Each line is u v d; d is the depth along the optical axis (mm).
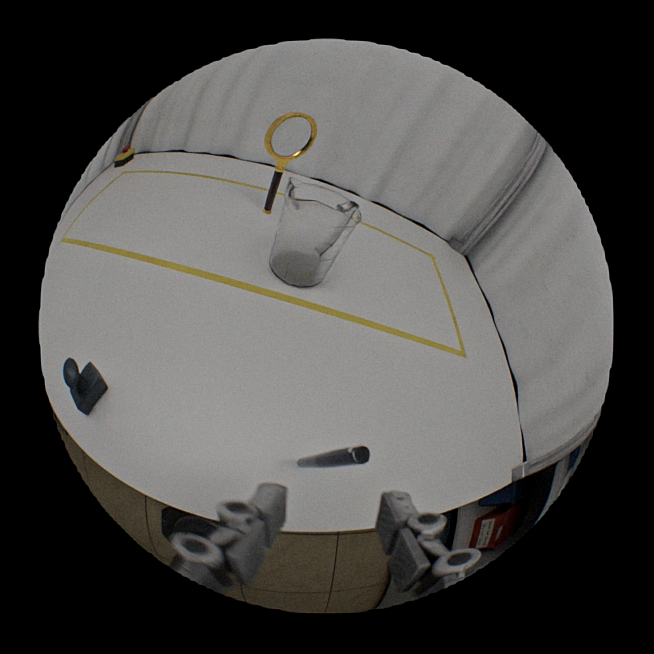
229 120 492
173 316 279
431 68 245
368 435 295
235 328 308
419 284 543
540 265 479
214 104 421
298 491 225
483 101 293
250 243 406
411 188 682
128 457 163
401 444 303
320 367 326
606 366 155
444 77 266
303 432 268
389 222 682
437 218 770
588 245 246
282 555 621
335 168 659
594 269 238
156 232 338
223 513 57
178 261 327
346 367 341
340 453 151
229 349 289
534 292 489
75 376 122
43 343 113
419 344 427
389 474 272
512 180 519
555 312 415
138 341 240
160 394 223
